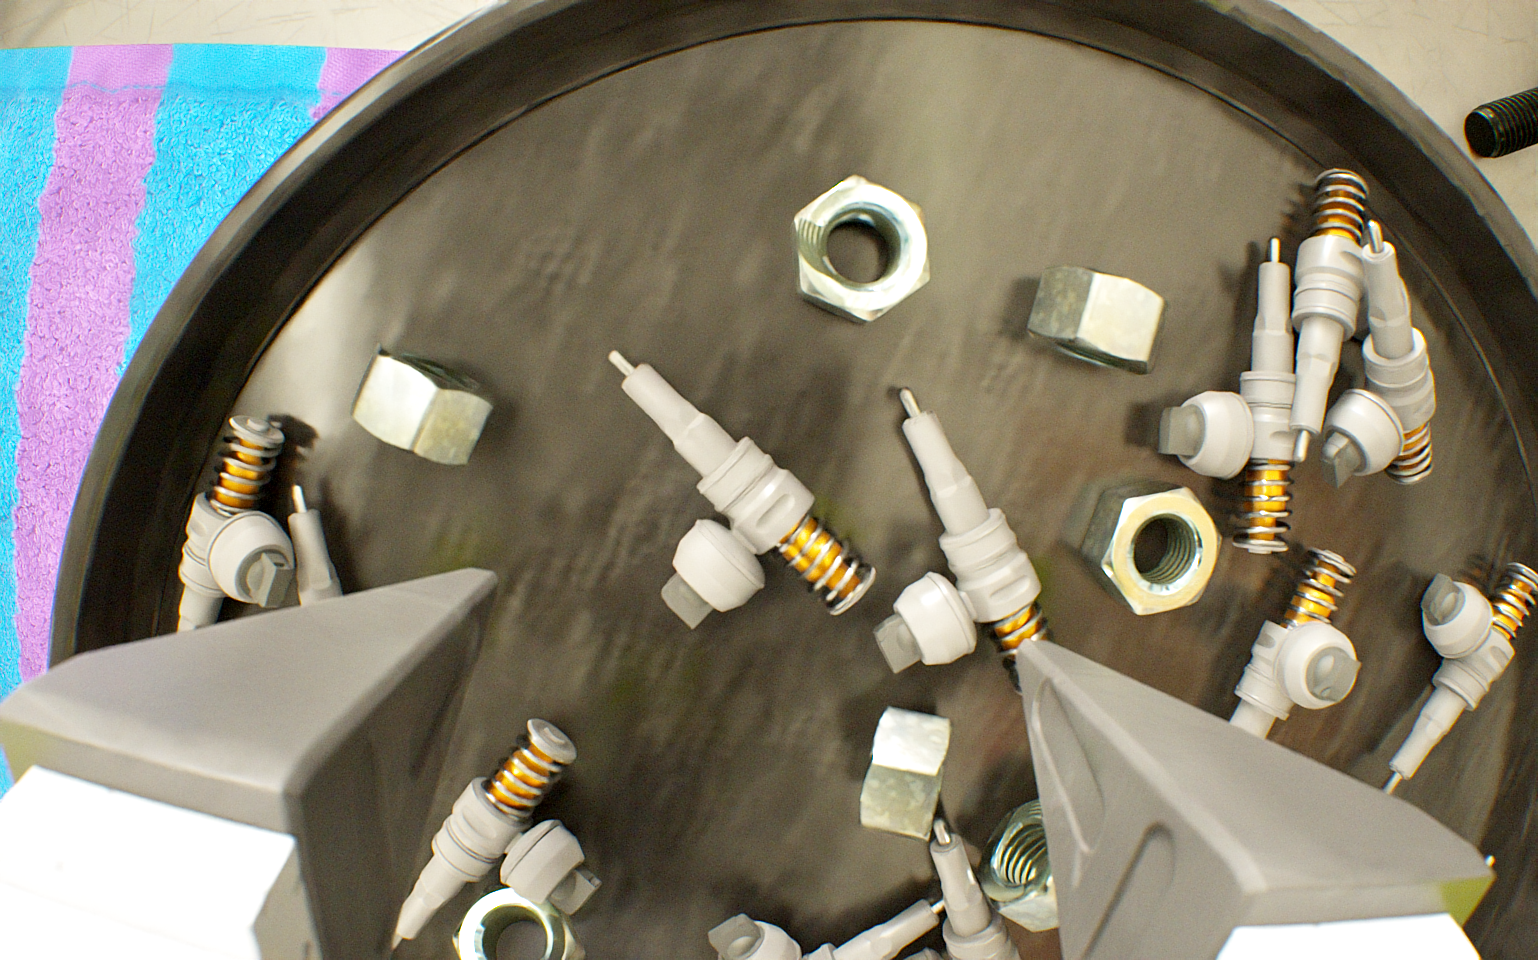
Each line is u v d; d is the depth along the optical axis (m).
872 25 0.134
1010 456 0.142
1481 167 0.158
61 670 0.062
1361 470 0.128
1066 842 0.092
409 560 0.143
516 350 0.139
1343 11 0.154
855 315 0.130
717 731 0.147
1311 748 0.149
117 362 0.156
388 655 0.081
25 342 0.155
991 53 0.134
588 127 0.135
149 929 0.050
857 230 0.138
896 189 0.137
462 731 0.147
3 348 0.155
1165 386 0.141
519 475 0.142
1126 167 0.136
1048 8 0.133
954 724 0.147
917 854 0.150
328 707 0.067
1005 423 0.141
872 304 0.128
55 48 0.148
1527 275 0.122
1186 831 0.069
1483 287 0.134
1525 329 0.130
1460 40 0.154
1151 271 0.139
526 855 0.134
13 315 0.154
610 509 0.142
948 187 0.137
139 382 0.121
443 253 0.137
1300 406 0.126
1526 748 0.151
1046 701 0.107
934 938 0.152
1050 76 0.135
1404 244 0.138
